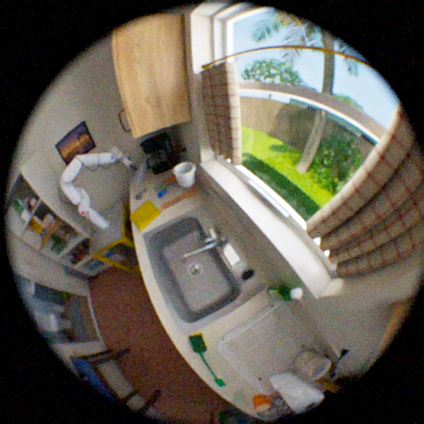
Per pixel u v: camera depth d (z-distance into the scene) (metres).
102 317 0.778
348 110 0.080
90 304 0.826
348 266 0.190
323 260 0.321
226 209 0.650
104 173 0.818
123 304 0.999
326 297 0.231
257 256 0.561
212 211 0.758
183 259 0.446
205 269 0.728
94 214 0.598
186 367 0.593
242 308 0.438
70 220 0.544
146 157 1.022
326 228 0.241
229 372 0.226
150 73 0.209
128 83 0.194
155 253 0.642
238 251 0.601
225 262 0.569
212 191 0.722
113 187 0.989
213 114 0.399
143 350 0.651
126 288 1.143
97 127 0.482
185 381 0.432
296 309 0.391
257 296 0.467
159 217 0.735
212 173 0.621
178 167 0.681
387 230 0.069
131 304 1.025
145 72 0.192
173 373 0.500
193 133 0.591
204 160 0.689
